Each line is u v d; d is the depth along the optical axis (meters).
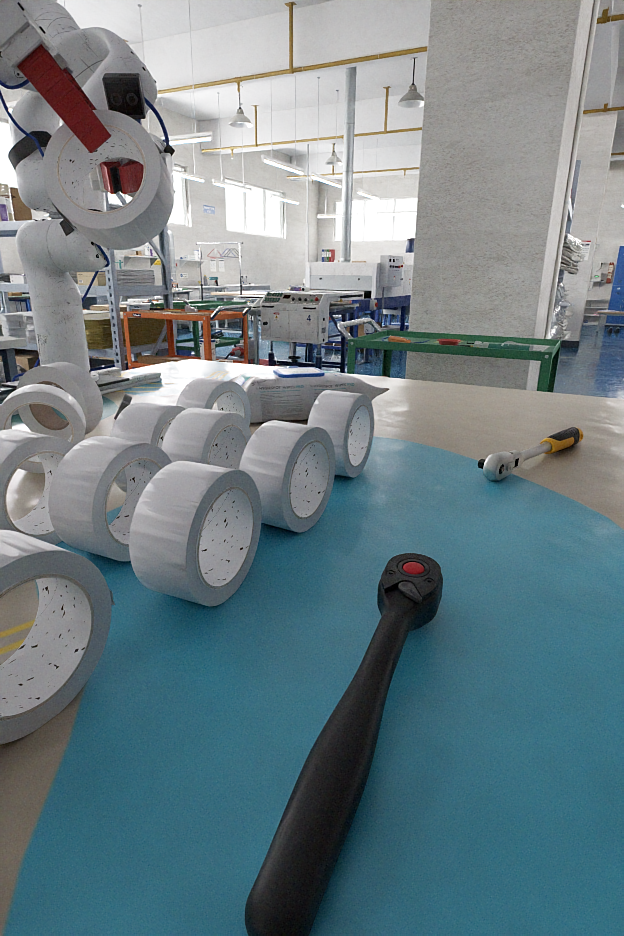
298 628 0.409
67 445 0.523
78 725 0.319
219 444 0.650
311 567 0.494
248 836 0.258
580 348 9.390
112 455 0.462
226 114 10.954
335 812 0.242
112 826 0.262
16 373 2.499
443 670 0.367
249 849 0.252
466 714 0.331
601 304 14.022
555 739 0.314
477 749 0.306
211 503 0.402
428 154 2.519
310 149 13.952
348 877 0.241
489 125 2.379
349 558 0.511
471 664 0.373
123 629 0.406
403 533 0.561
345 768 0.260
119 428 0.595
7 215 4.258
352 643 0.393
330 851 0.231
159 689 0.348
